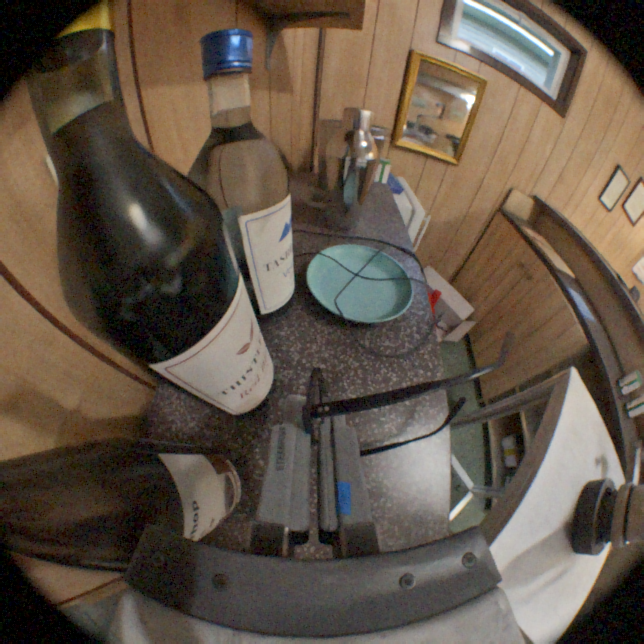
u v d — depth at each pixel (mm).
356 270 305
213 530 115
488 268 1121
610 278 368
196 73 105
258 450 168
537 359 682
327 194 317
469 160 795
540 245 677
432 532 124
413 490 152
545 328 653
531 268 749
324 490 57
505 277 958
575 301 493
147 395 182
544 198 776
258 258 158
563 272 593
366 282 292
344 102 675
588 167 420
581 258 581
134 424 155
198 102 139
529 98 340
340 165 254
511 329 893
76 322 91
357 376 219
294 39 240
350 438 79
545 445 192
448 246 1336
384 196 509
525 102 372
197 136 172
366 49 414
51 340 67
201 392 96
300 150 700
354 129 216
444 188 988
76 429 80
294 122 519
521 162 671
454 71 397
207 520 73
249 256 152
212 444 164
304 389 206
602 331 423
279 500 51
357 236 368
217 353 82
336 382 213
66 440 67
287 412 93
